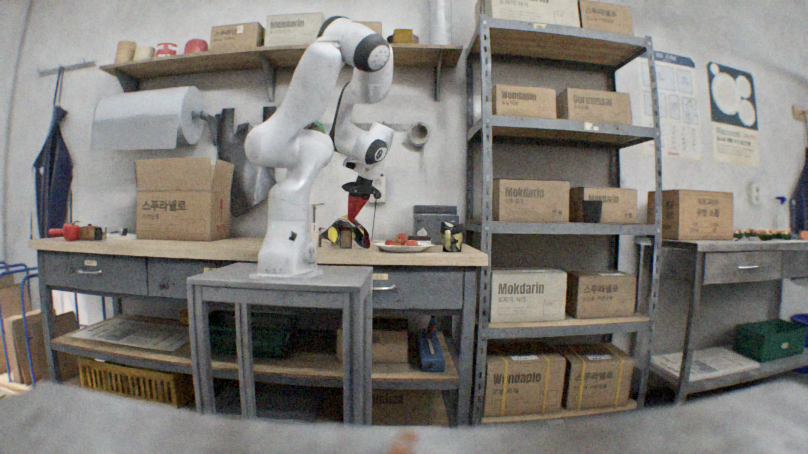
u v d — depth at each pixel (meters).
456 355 1.875
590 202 1.799
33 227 2.289
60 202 2.227
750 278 1.664
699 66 2.223
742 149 2.228
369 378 1.447
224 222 2.049
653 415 0.428
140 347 1.694
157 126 1.947
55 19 2.264
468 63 2.226
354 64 1.163
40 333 1.848
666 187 2.241
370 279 1.418
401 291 1.560
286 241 1.202
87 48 2.265
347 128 1.501
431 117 2.250
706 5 2.214
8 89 2.217
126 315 2.197
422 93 2.249
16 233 2.292
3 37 2.060
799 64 2.207
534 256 2.256
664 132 2.234
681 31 2.221
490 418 1.839
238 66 2.192
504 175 2.251
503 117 1.776
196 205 1.865
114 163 2.274
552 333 1.789
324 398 2.031
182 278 1.569
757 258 1.661
